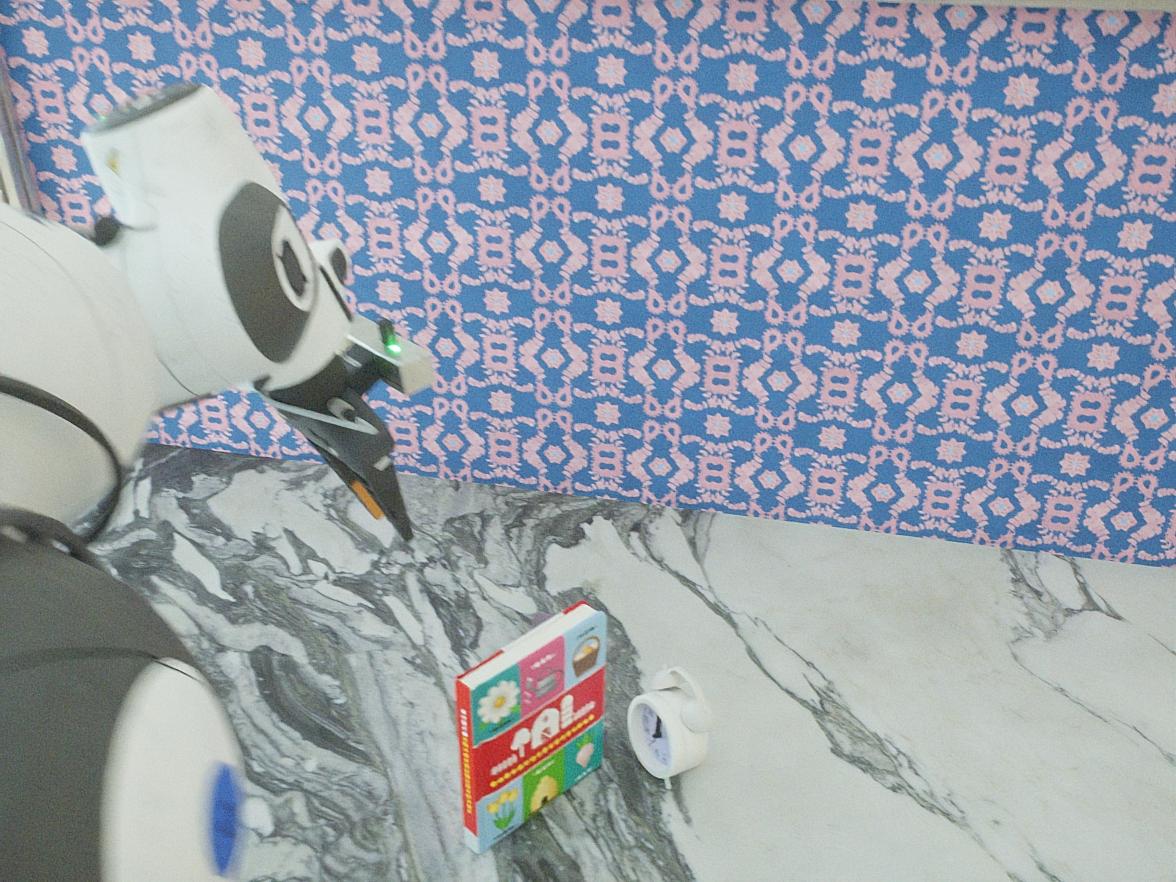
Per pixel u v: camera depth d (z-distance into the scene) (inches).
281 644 51.20
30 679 7.94
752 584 55.15
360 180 55.40
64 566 9.22
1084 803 43.22
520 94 51.45
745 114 49.68
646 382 57.58
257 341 21.85
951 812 42.83
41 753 7.64
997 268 50.66
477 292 57.11
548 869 40.52
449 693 48.43
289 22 52.14
